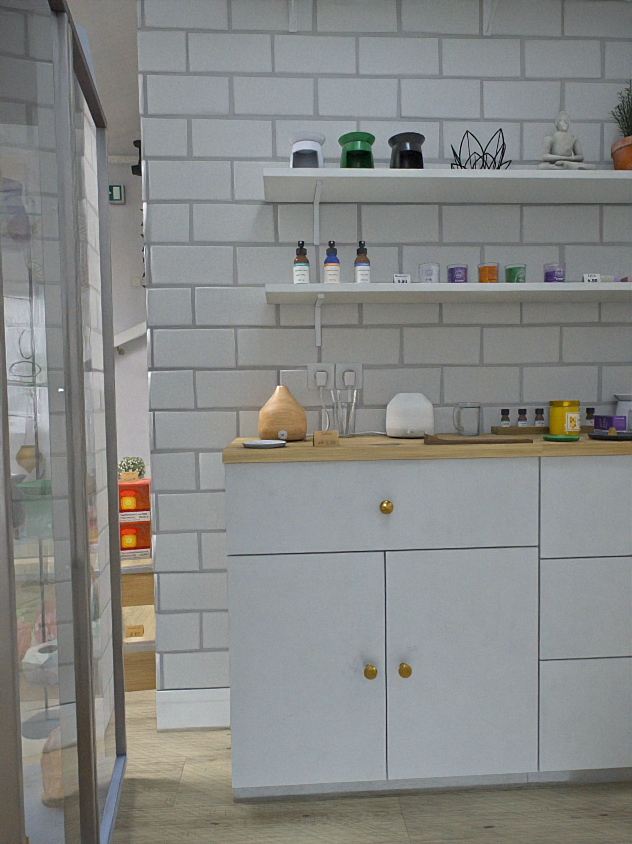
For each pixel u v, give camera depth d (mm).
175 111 1635
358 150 1555
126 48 2447
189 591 1702
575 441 1386
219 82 1639
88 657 1039
